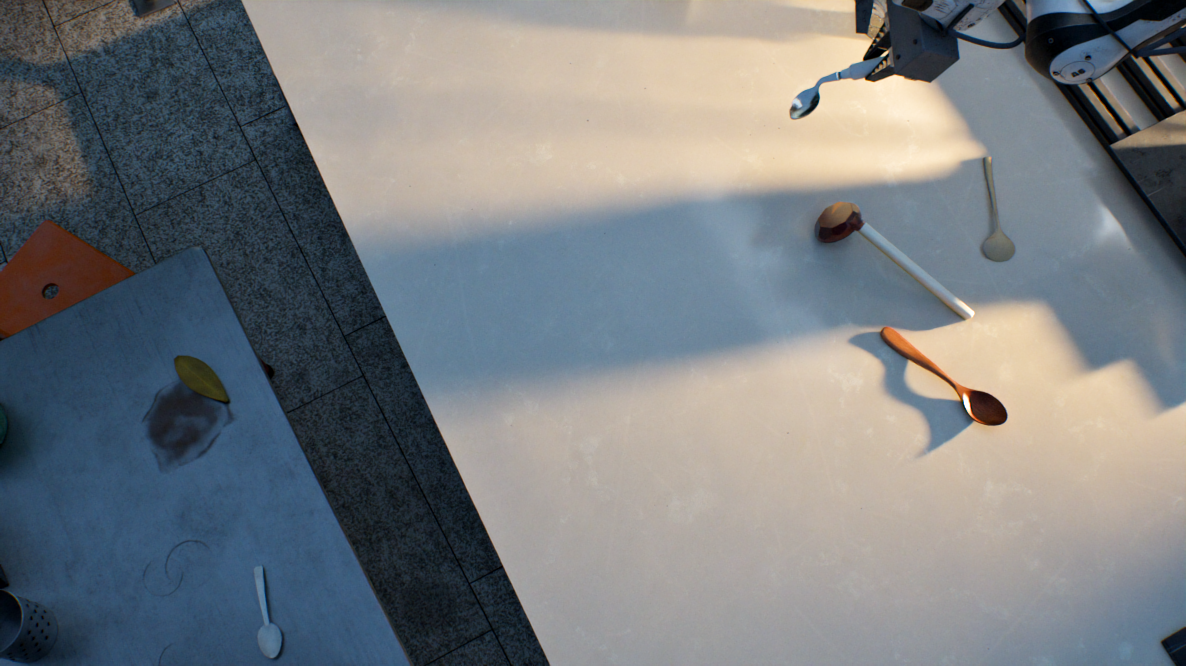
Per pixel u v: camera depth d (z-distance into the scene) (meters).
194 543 1.814
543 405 1.538
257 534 1.819
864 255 1.617
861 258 1.616
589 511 1.483
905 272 1.607
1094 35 1.166
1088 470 1.497
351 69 1.742
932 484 1.492
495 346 1.570
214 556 1.806
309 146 1.691
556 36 1.761
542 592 1.444
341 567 1.798
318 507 1.835
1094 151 1.679
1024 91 1.719
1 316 2.205
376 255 1.623
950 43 1.325
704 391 1.543
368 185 1.666
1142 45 1.176
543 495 1.491
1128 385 1.541
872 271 1.608
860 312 1.585
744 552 1.461
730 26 1.766
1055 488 1.488
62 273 2.240
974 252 1.618
